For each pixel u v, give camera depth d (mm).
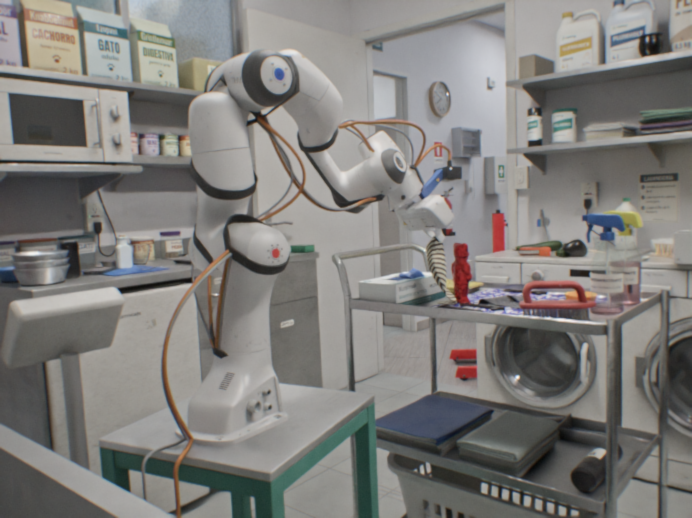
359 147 1473
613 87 2790
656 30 2557
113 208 2599
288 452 1032
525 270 2548
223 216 1174
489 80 5837
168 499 2159
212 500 2327
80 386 973
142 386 2064
